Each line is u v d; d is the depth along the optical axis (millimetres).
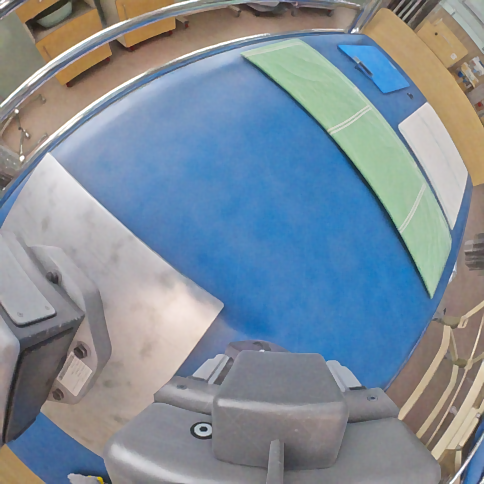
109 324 229
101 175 267
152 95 299
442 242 396
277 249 306
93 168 265
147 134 290
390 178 368
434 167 440
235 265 292
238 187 307
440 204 431
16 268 120
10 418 60
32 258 164
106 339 216
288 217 316
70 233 229
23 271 128
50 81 867
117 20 711
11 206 219
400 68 520
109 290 235
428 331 1307
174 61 342
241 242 298
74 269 211
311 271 313
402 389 1192
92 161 266
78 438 178
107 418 203
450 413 1404
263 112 331
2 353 59
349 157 363
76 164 258
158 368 235
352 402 56
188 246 283
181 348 246
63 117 890
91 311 198
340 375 89
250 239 301
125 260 244
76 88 921
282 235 310
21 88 137
